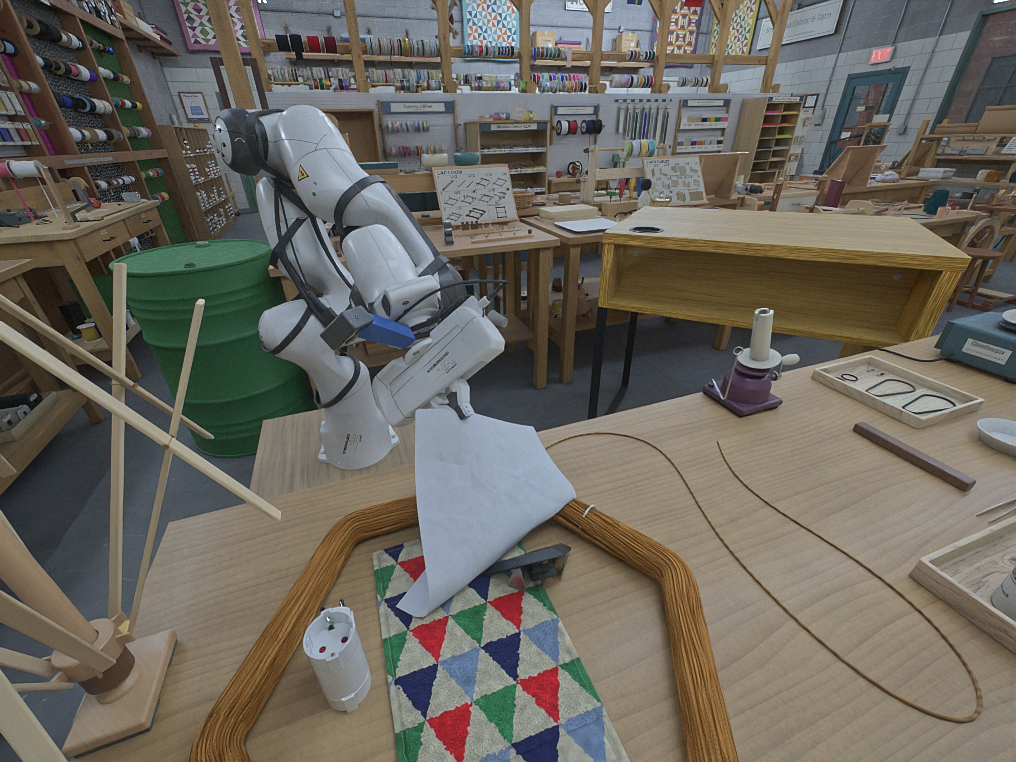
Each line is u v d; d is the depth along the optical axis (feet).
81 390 0.914
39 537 5.441
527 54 14.472
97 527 5.556
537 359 7.991
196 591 1.687
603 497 2.067
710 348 9.668
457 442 1.778
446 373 1.800
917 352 3.304
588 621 1.545
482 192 7.908
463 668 1.407
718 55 16.683
